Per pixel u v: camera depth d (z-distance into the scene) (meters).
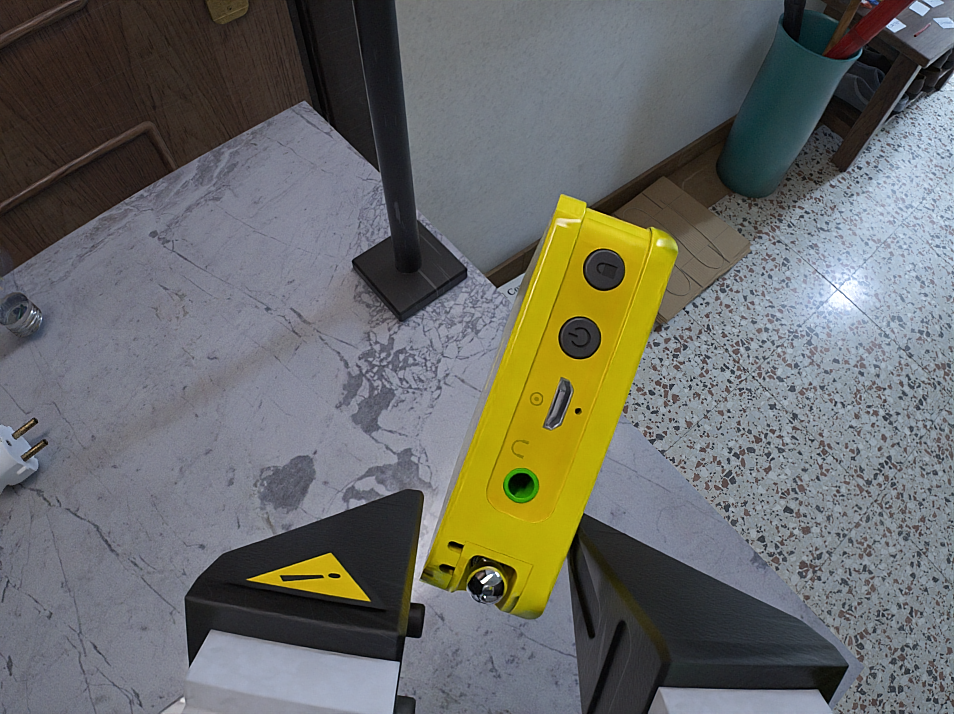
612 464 0.349
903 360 1.319
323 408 0.367
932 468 1.186
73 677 0.287
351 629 0.062
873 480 1.179
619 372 0.095
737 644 0.067
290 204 0.448
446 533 0.096
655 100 1.241
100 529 0.328
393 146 0.297
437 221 1.060
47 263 0.425
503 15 0.776
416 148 0.875
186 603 0.062
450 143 0.917
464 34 0.759
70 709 0.278
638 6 0.946
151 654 0.296
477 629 0.305
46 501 0.336
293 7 0.585
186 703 0.056
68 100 0.495
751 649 0.066
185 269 0.419
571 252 0.095
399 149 0.300
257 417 0.364
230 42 0.564
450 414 0.365
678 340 1.350
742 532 1.137
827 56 1.176
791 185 1.590
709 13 1.104
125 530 0.329
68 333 0.394
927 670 0.982
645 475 0.345
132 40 0.495
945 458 1.196
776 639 0.069
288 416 0.364
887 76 1.345
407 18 0.682
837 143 1.682
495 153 1.016
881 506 1.150
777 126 1.335
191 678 0.055
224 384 0.375
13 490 0.338
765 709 0.061
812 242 1.491
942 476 1.176
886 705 0.958
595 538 0.106
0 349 0.388
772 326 1.367
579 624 0.099
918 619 1.032
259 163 0.470
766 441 1.229
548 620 0.307
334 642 0.063
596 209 1.449
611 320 0.096
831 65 1.149
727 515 1.154
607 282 0.095
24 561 0.317
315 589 0.068
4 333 0.395
